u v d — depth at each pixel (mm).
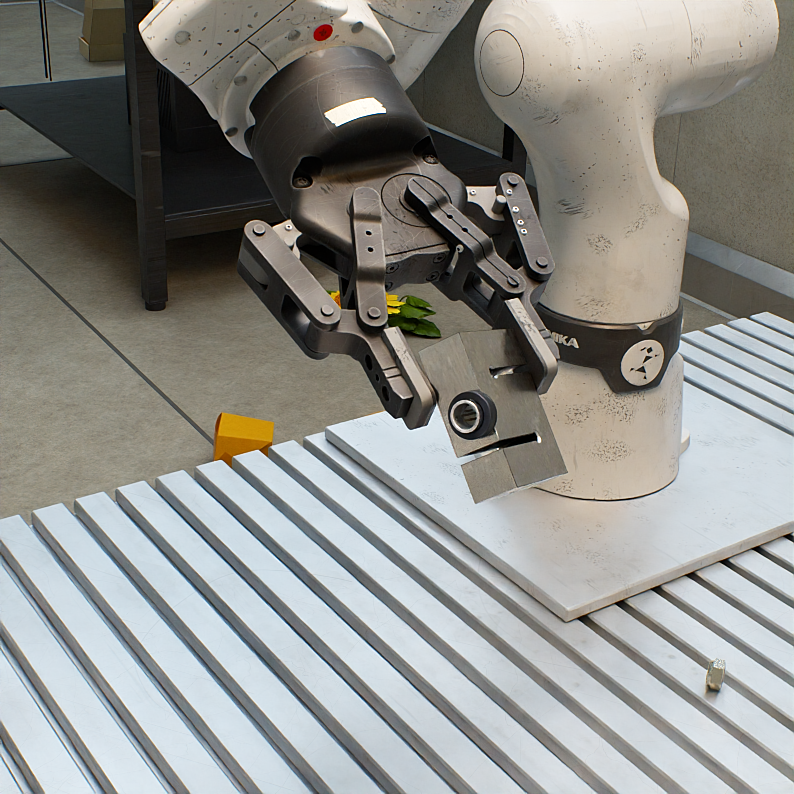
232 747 788
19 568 954
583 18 865
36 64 5701
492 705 829
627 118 904
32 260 3554
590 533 994
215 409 2786
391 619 908
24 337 3095
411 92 4428
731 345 1362
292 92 580
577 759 788
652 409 1033
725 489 1060
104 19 5653
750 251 3287
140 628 891
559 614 912
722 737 808
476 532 991
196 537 995
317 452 1128
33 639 877
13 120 4853
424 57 719
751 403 1229
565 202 962
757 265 3255
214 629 892
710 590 962
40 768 767
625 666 868
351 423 1146
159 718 809
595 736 805
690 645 891
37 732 795
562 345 1008
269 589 937
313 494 1075
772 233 3214
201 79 583
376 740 797
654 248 972
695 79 936
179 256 3612
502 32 877
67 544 982
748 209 3263
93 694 828
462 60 4146
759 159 3200
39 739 789
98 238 3725
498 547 973
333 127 567
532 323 558
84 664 869
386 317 540
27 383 2874
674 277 998
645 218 957
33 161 4388
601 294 983
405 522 1031
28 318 3197
